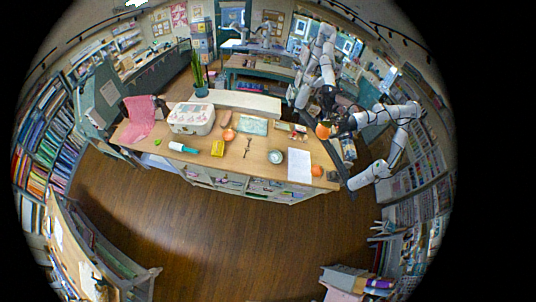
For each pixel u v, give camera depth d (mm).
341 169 722
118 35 1561
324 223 1310
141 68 1737
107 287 253
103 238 868
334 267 876
